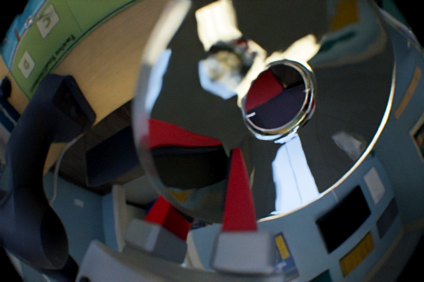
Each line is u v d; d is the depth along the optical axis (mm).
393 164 742
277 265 974
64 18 98
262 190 85
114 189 1945
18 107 134
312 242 987
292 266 914
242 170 55
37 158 119
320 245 933
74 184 1474
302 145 85
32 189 83
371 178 988
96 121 339
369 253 523
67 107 217
